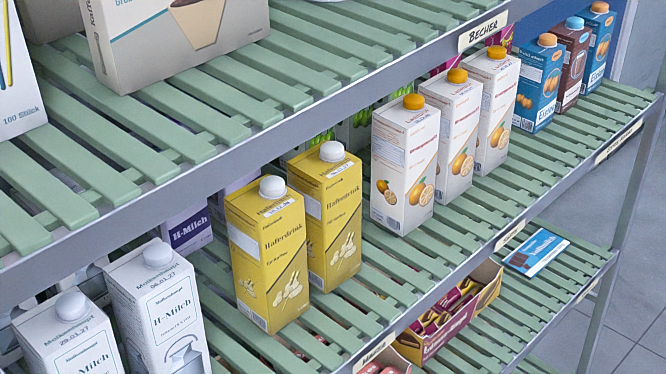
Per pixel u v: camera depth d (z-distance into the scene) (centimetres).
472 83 105.7
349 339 91.9
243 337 93.0
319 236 92.6
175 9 65.0
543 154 124.5
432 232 108.8
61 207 52.5
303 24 76.7
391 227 108.0
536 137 128.5
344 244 95.7
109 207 53.4
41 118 61.1
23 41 57.2
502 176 119.0
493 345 142.5
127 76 64.5
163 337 77.0
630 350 220.1
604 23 130.7
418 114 99.0
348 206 92.6
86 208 52.4
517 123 129.8
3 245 49.8
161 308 74.9
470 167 113.5
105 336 70.7
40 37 73.3
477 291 151.1
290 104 63.7
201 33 68.2
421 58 74.3
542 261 159.8
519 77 125.1
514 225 111.8
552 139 127.5
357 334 93.0
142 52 64.6
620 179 288.8
